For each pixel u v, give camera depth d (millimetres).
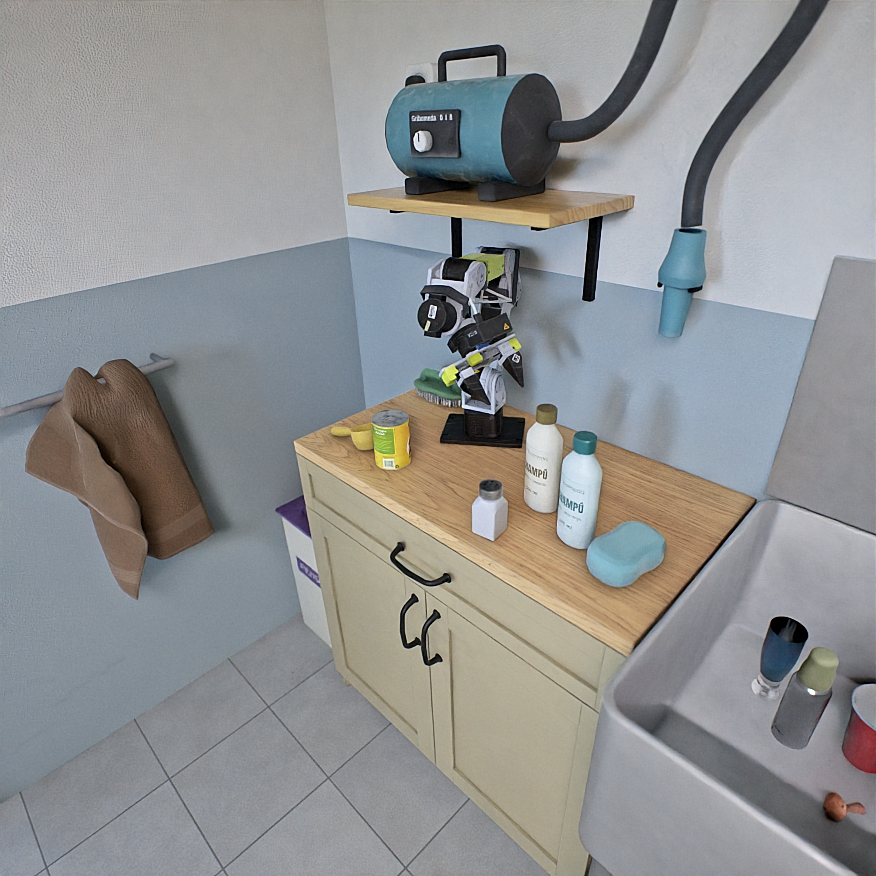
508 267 1126
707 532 970
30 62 1018
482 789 1298
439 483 1128
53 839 1365
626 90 804
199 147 1270
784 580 1049
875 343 824
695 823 626
